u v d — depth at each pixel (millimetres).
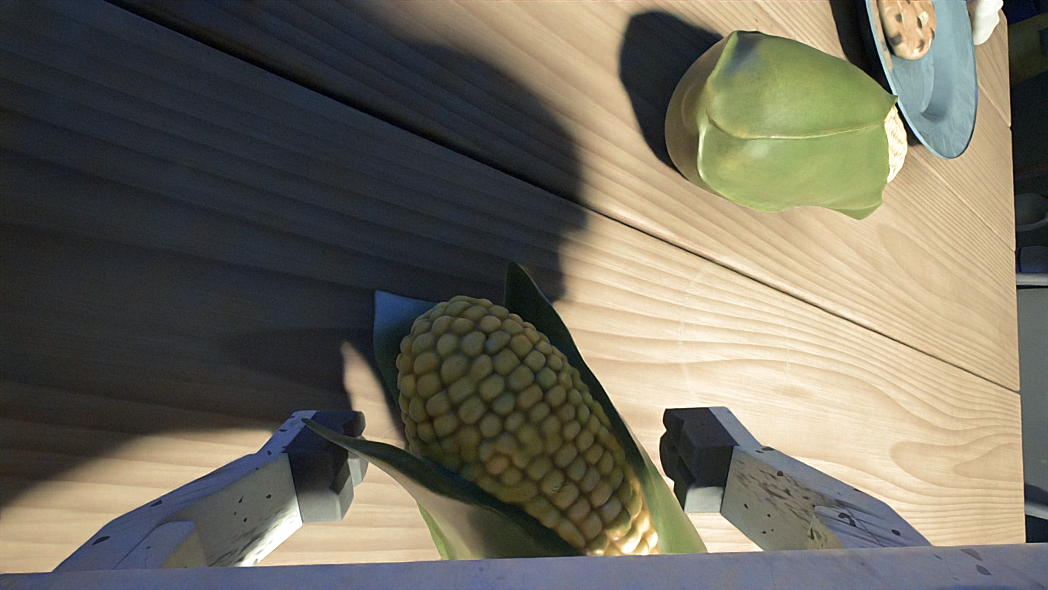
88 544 57
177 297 93
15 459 79
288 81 107
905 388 281
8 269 80
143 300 90
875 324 264
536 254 141
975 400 348
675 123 150
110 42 90
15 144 82
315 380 105
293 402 102
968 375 344
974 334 358
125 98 90
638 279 164
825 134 132
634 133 168
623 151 164
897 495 263
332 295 108
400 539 112
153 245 91
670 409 95
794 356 215
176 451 91
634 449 88
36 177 83
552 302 143
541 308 99
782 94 126
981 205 395
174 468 90
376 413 112
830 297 238
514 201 138
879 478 253
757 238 206
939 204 337
